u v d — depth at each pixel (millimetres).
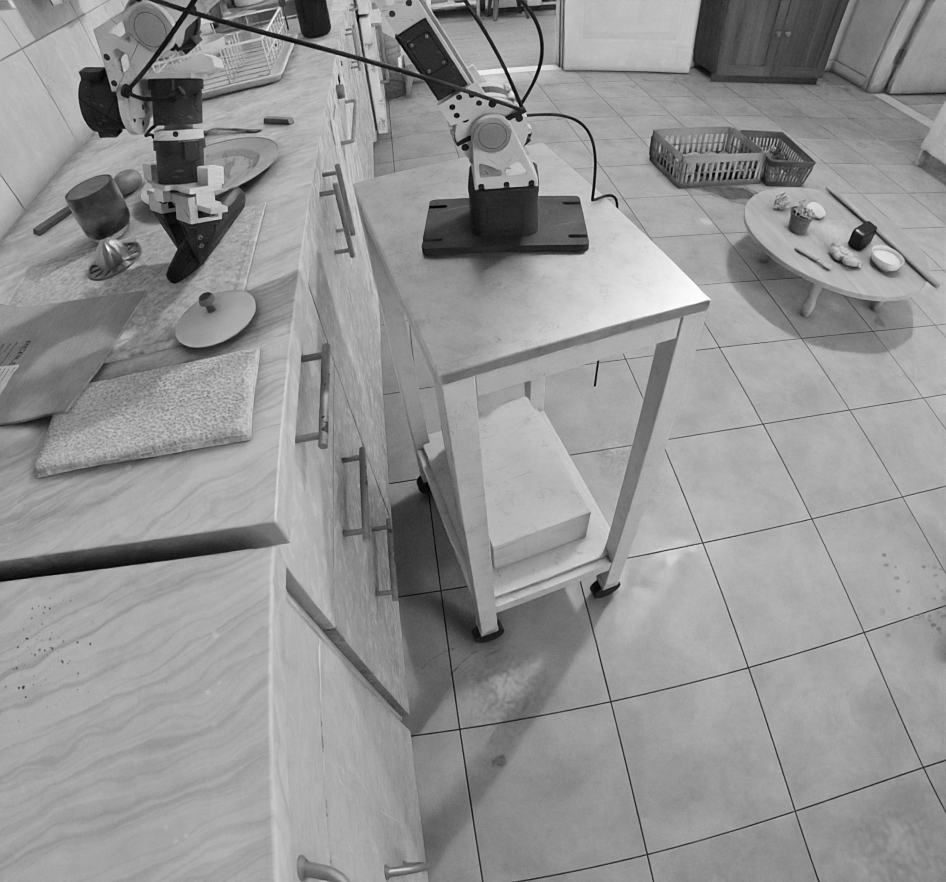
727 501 1451
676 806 1030
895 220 2285
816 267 1681
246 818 309
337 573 702
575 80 3399
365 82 2515
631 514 991
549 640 1267
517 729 1153
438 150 2769
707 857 963
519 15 4726
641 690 1184
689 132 2514
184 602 400
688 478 1501
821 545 1352
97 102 504
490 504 1115
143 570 417
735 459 1528
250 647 378
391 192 804
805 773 1036
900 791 988
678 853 974
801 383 1684
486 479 1150
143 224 764
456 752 1131
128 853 294
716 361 1754
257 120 983
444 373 570
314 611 596
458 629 1296
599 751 1113
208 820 308
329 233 1009
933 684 1109
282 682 383
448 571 1384
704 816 1012
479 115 573
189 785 320
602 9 3163
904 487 1432
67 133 1003
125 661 372
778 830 976
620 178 2497
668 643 1242
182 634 385
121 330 594
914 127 2988
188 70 510
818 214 1840
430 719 1175
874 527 1368
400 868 628
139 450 478
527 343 588
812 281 1658
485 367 582
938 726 1054
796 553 1346
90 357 570
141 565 420
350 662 761
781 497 1446
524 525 1084
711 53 3295
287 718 440
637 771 1081
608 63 3465
